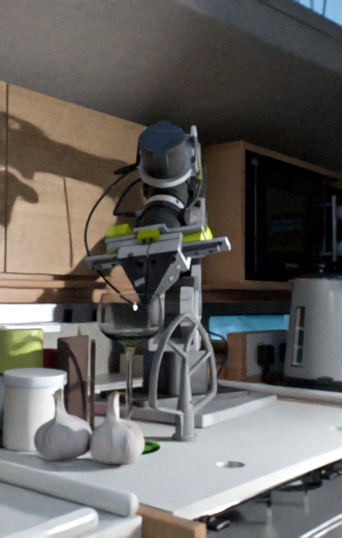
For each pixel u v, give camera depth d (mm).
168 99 1337
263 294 1654
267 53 1257
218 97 1379
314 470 765
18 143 1076
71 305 1106
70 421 714
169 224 880
